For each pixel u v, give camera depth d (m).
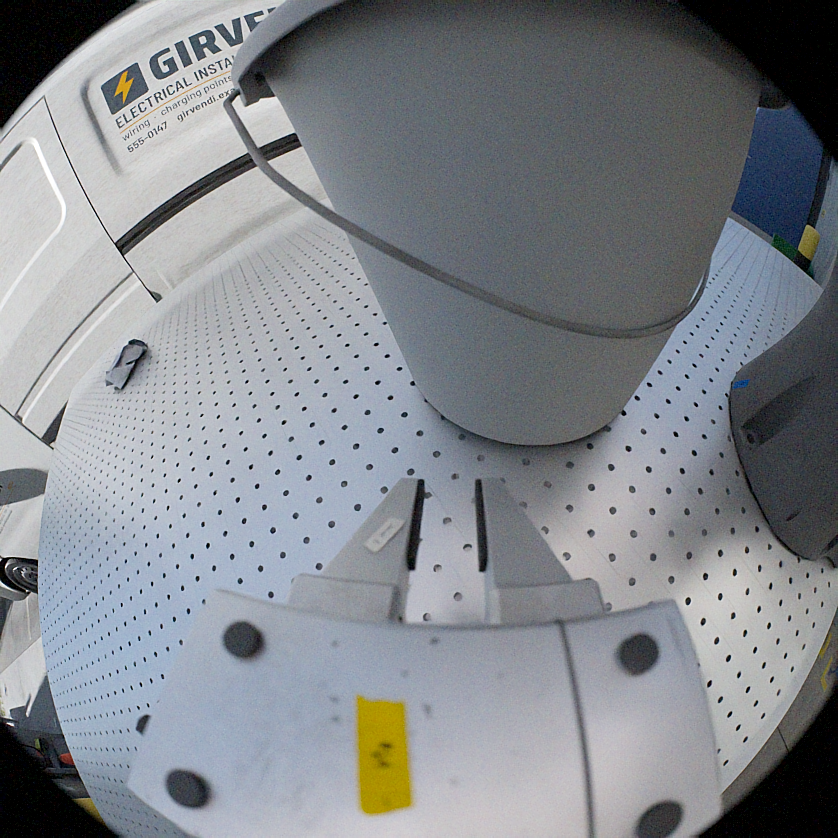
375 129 0.071
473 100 0.052
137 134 0.383
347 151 0.086
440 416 0.275
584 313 0.111
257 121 0.561
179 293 0.657
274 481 0.274
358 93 0.059
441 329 0.155
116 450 0.370
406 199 0.094
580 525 0.200
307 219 0.681
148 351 0.518
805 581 0.092
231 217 0.747
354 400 0.305
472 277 0.114
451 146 0.068
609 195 0.065
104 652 0.190
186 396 0.383
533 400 0.175
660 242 0.075
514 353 0.144
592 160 0.057
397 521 0.083
